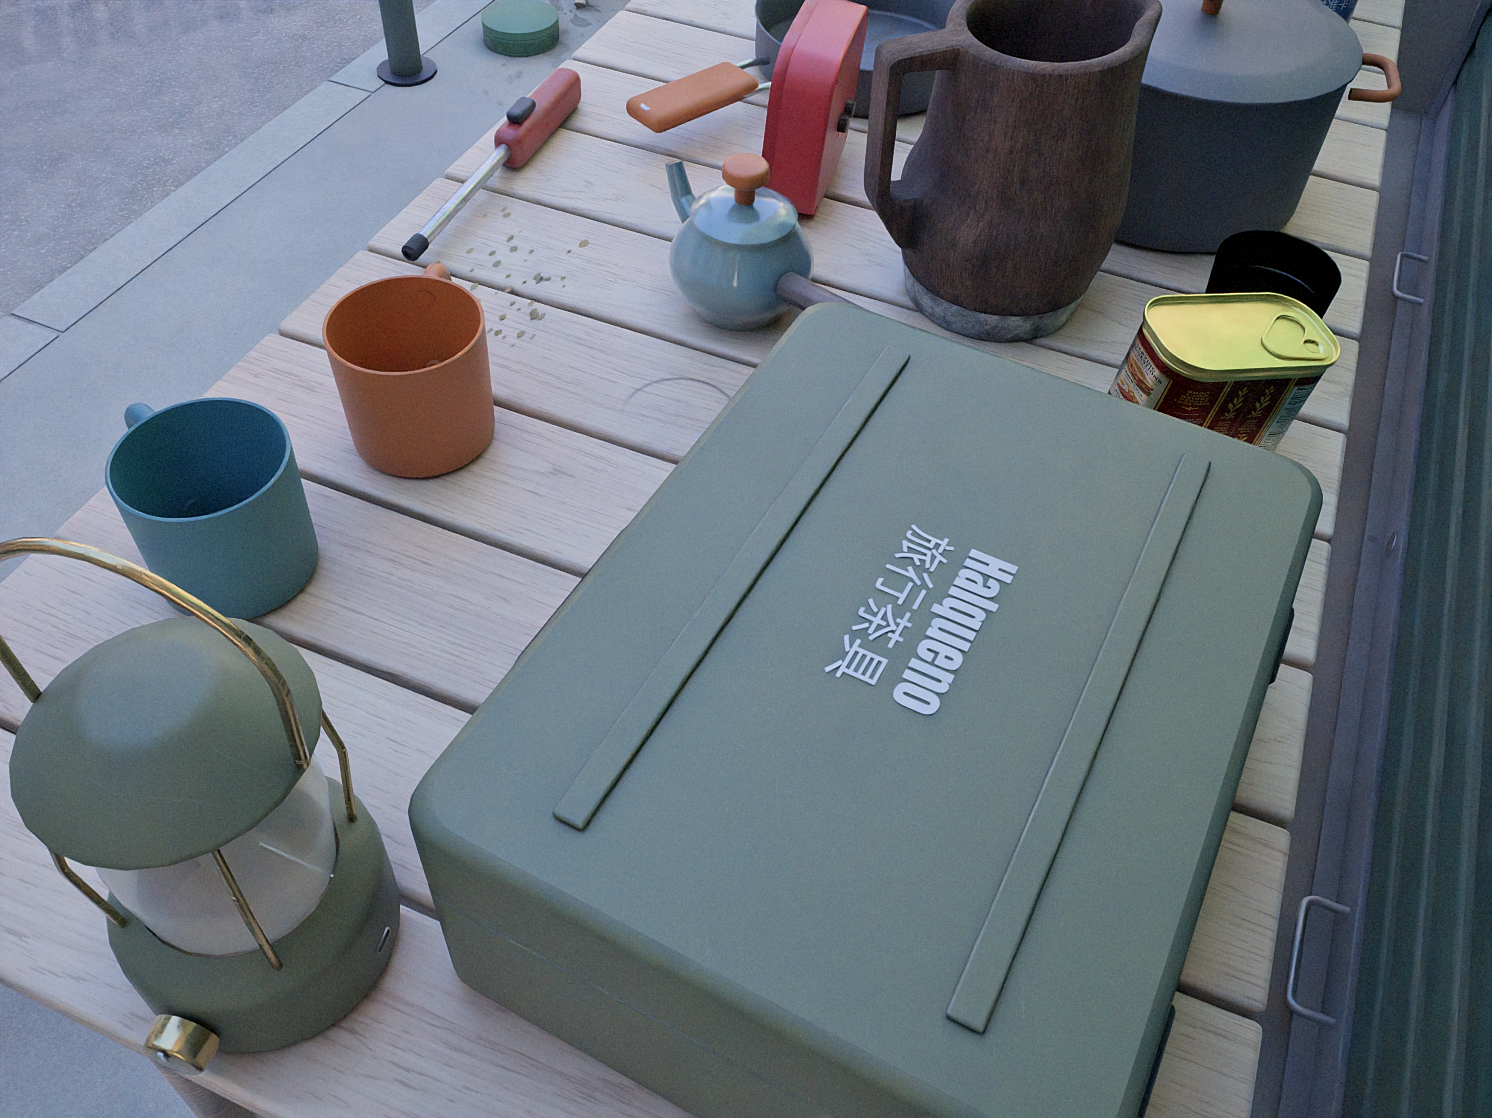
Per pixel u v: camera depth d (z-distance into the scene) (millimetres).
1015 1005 369
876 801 412
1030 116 654
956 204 703
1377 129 953
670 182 774
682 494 501
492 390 717
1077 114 652
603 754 417
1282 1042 1193
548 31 2387
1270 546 495
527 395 716
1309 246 759
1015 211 690
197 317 1845
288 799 521
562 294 778
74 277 1892
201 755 370
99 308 1851
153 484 601
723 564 478
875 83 671
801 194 813
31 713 393
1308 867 1318
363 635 599
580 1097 462
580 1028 450
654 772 416
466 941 446
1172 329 634
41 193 2040
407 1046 472
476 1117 456
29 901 504
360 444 661
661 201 850
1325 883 1295
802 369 555
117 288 1879
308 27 2443
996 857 401
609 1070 469
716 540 486
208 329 1828
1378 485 1691
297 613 606
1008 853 402
